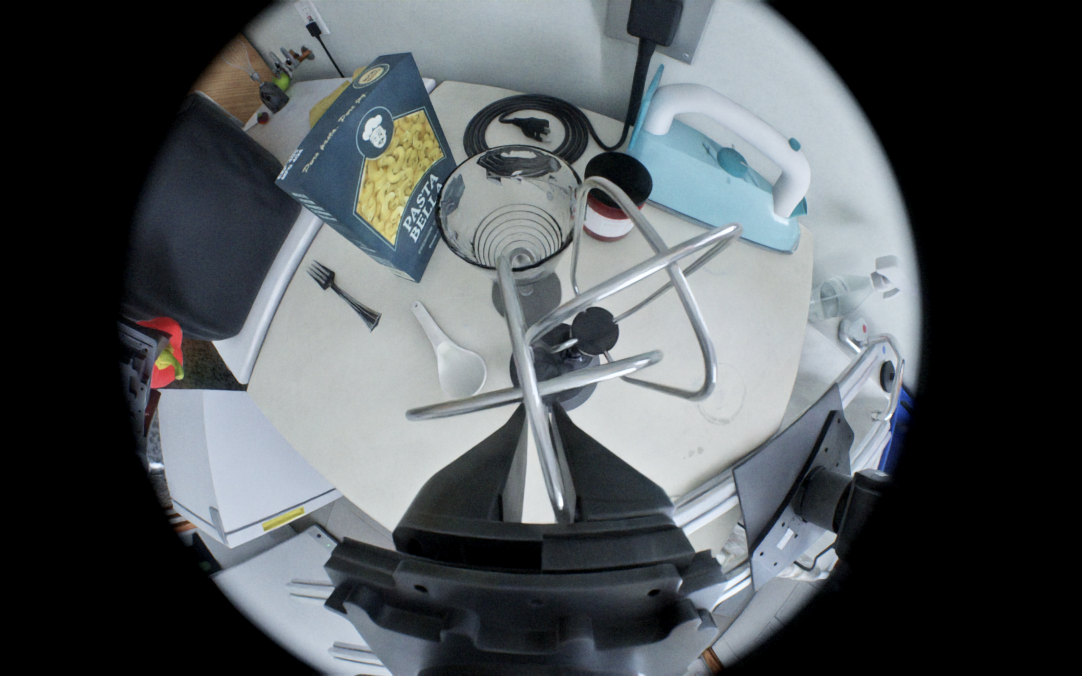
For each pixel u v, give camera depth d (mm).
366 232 201
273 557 732
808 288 272
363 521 1155
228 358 323
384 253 233
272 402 302
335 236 340
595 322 113
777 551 173
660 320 284
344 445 284
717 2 135
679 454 254
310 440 287
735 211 255
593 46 274
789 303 272
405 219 244
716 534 228
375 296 316
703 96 180
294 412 296
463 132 357
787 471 202
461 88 382
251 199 257
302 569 787
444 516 50
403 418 285
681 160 245
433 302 308
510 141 346
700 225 296
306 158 132
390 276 319
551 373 112
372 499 269
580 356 189
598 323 113
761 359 264
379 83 142
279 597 562
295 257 348
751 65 180
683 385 269
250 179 242
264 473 594
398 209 229
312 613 597
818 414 209
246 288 306
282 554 785
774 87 184
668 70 256
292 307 326
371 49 389
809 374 487
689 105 195
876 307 299
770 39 135
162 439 442
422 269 309
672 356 276
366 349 304
